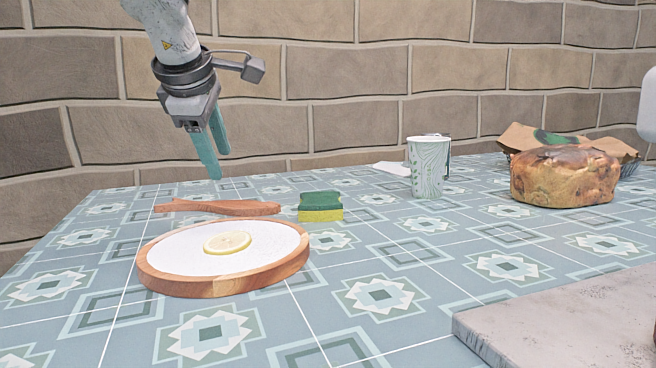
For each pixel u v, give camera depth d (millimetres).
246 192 790
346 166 1112
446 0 1125
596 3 1331
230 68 448
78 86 847
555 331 279
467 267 425
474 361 276
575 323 288
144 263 411
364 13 1045
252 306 357
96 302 371
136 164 917
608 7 1354
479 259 444
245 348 297
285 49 989
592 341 267
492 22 1196
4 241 852
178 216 639
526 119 1317
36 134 836
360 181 863
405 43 1105
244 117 985
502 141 933
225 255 430
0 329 331
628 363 245
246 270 389
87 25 832
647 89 190
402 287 385
